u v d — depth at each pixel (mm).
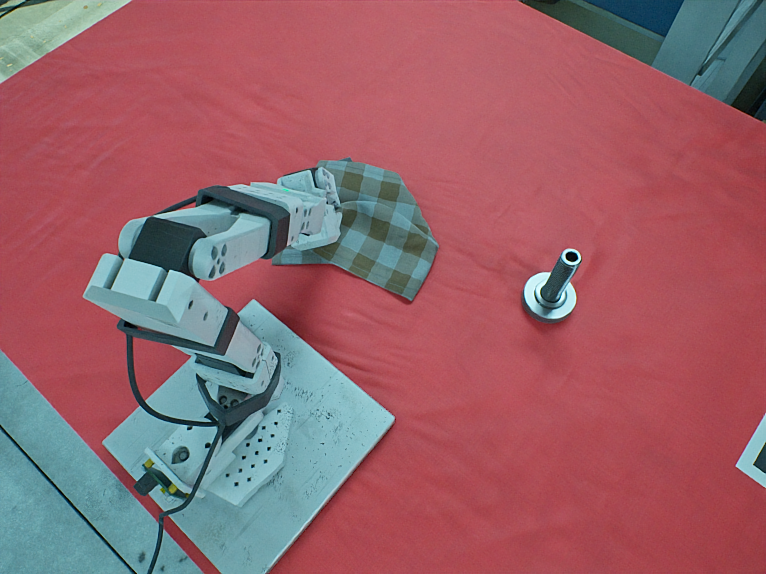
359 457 477
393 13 763
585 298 561
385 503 475
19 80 714
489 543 459
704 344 536
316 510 459
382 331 547
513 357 533
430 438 499
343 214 574
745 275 570
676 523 464
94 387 525
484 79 703
